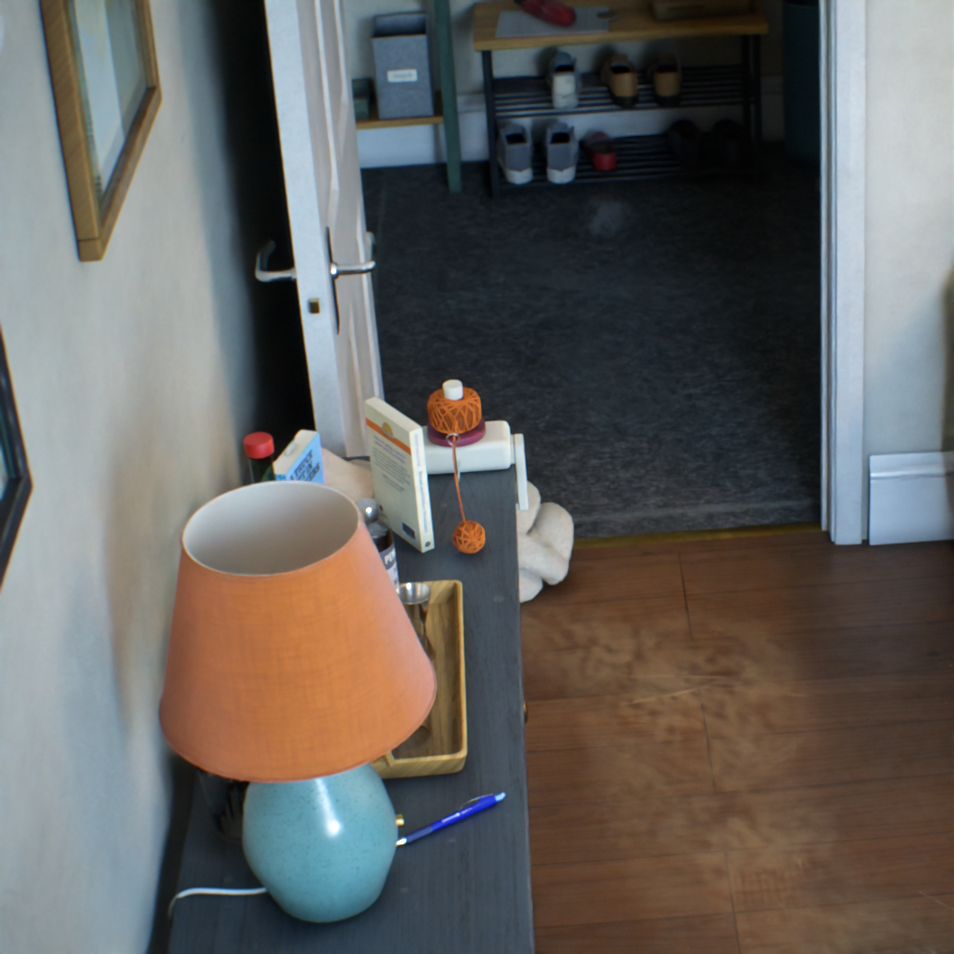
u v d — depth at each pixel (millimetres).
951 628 4025
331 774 2001
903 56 3794
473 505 2894
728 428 4693
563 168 5742
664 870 3465
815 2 5870
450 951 2154
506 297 5280
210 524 2075
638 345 5040
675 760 3710
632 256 5461
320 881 2131
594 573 4218
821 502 4314
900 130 3866
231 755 1996
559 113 5670
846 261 3973
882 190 3922
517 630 2641
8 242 1820
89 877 1955
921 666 3925
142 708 2276
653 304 5223
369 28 5844
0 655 1707
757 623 4057
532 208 5740
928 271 4013
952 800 3595
